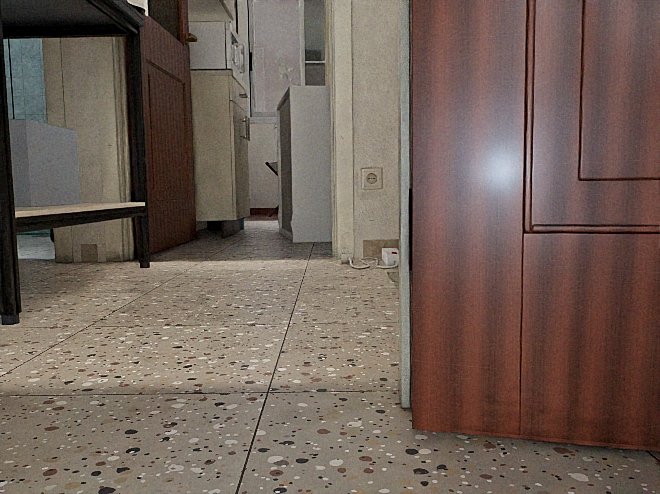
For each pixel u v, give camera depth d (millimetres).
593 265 578
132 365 922
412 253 623
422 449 612
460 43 589
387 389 795
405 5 680
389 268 1969
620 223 578
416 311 628
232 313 1298
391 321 1197
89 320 1249
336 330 1128
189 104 3069
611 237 571
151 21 2498
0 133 1178
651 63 552
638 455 591
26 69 4857
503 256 599
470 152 597
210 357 960
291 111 2903
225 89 3200
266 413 717
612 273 574
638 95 557
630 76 558
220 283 1715
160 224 2585
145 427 680
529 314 599
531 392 606
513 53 578
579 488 529
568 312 589
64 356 978
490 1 578
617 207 577
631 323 575
